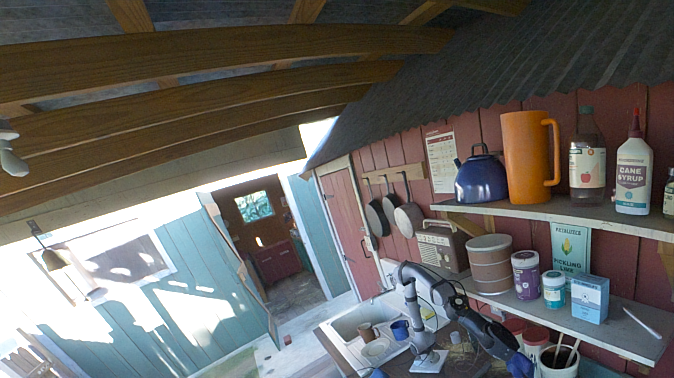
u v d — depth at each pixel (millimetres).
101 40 335
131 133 831
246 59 645
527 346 1131
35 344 1177
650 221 567
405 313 1685
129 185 1098
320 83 1218
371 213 1613
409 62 1481
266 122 1686
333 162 1761
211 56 561
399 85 1320
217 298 2681
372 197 1580
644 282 852
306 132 2925
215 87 840
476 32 1066
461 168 790
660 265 794
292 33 717
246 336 3103
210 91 831
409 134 1133
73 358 1505
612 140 687
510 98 664
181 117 785
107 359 1768
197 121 1068
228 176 1612
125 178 1067
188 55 511
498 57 800
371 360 1334
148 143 911
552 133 770
